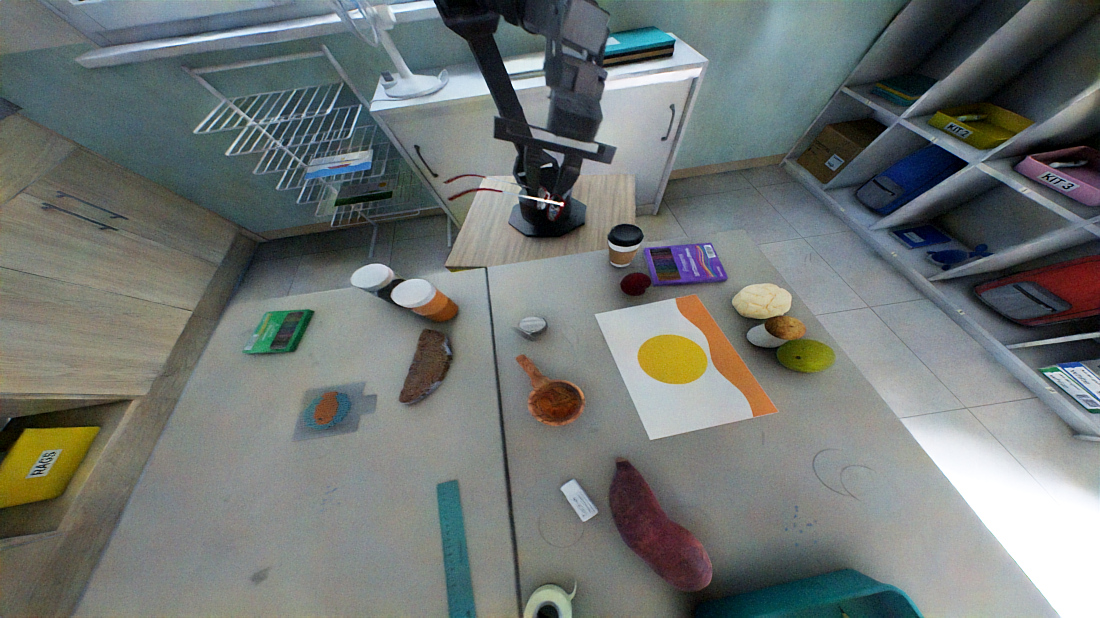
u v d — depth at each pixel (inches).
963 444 37.50
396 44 38.63
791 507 13.75
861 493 13.83
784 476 14.42
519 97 36.59
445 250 63.82
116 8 32.19
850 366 17.01
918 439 38.18
